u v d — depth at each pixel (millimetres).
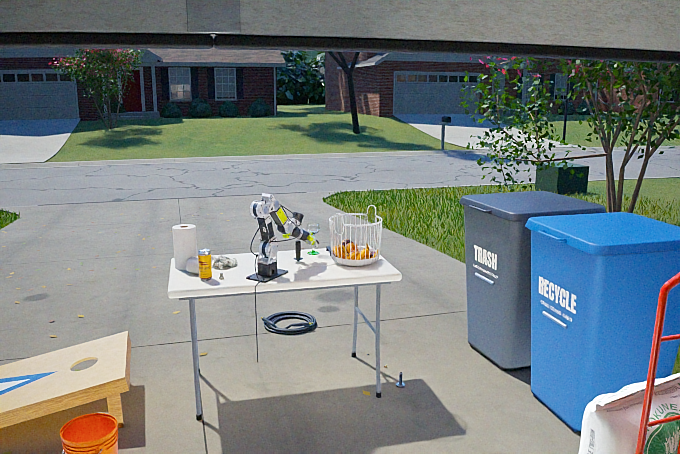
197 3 779
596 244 2628
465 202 3740
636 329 2809
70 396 2844
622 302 2738
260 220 3005
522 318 3508
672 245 2697
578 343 2833
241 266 3260
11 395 2908
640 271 2713
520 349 3572
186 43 790
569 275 2849
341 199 11610
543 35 938
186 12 781
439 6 877
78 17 745
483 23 904
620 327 2779
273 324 4216
